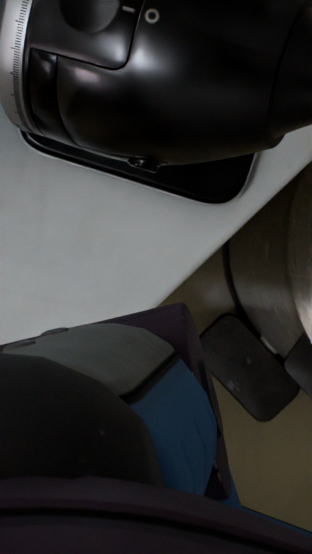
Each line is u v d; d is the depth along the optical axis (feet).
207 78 0.873
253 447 4.433
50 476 0.251
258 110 0.886
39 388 0.262
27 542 0.220
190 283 4.402
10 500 0.230
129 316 0.434
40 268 1.488
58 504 0.229
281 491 4.444
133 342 0.367
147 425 0.296
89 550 0.219
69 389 0.265
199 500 0.240
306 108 0.900
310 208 3.208
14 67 0.898
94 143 0.922
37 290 1.488
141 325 0.425
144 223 1.494
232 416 4.425
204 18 0.866
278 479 4.442
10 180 1.483
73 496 0.232
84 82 0.884
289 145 1.503
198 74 0.871
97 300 1.493
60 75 0.888
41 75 0.894
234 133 0.898
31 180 1.484
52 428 0.256
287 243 3.238
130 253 1.494
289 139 1.503
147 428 0.283
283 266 3.358
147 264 1.496
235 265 4.203
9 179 1.482
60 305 1.490
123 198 1.492
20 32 0.887
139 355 0.351
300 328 3.368
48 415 0.257
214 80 0.873
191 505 0.237
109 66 0.874
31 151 1.483
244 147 0.913
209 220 1.499
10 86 0.909
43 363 0.272
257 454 4.434
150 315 0.430
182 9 0.865
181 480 0.298
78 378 0.271
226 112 0.885
